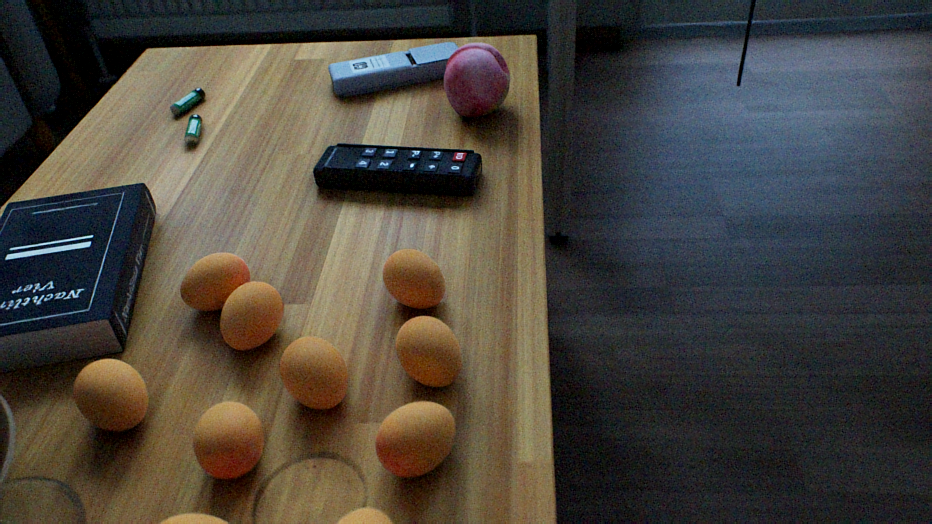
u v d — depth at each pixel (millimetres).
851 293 1197
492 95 807
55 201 698
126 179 790
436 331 524
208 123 875
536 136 807
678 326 1164
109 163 818
